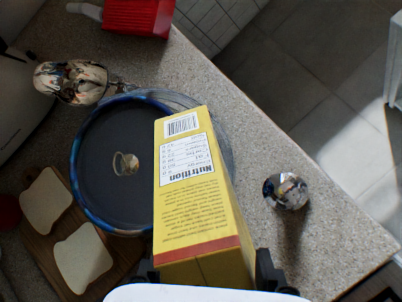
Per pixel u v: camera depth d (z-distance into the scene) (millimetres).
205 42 1612
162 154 360
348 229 663
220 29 1608
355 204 664
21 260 936
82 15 955
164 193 311
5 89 819
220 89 787
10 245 955
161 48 854
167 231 274
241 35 1716
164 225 280
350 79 1514
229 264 248
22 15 1007
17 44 1032
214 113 786
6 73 821
